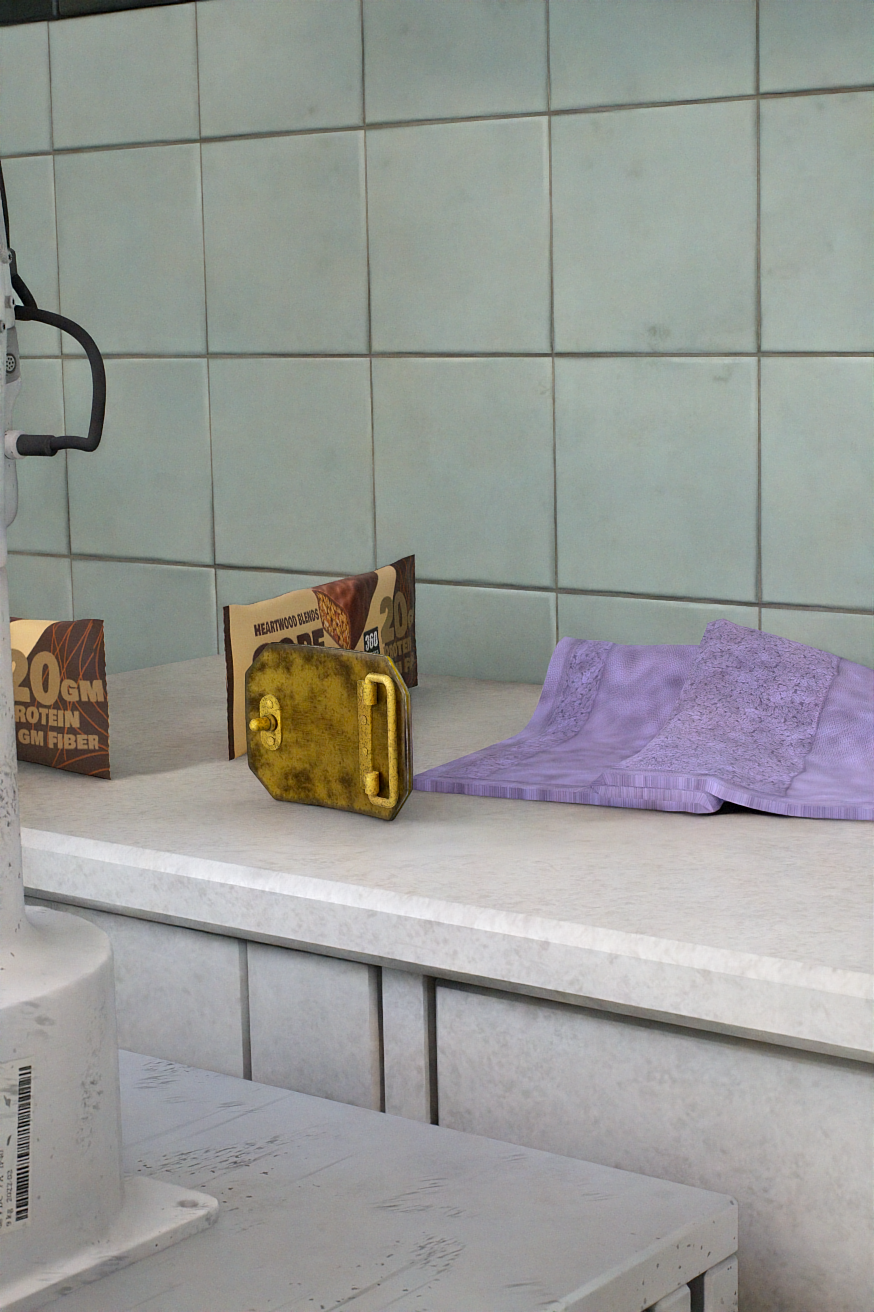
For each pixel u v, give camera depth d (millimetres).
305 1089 773
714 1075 672
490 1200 636
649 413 1081
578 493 1111
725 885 725
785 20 1012
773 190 1027
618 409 1091
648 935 671
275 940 756
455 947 707
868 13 988
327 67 1169
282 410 1217
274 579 1235
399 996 744
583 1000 683
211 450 1254
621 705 952
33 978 585
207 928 776
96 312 1290
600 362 1093
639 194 1069
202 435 1254
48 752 917
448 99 1127
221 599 1261
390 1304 571
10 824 595
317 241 1188
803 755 872
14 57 1304
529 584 1135
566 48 1082
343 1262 597
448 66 1124
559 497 1118
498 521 1141
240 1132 692
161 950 806
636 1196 636
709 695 905
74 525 1322
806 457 1034
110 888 797
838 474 1025
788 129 1018
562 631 1127
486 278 1127
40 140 1300
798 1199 660
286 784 858
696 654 929
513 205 1112
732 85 1032
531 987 693
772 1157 664
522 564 1136
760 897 710
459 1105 732
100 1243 597
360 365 1181
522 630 1141
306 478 1213
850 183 1004
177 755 953
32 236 1313
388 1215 627
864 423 1015
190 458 1261
